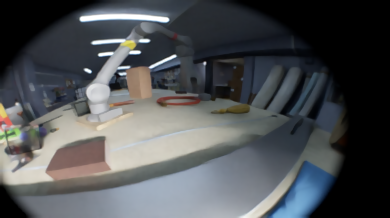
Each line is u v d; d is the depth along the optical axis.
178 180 0.102
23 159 0.115
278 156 0.115
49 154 0.158
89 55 2.087
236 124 0.277
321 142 0.143
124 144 0.203
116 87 2.703
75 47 1.335
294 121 0.242
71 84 3.716
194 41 1.829
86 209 0.061
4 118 0.163
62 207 0.055
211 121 0.300
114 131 0.258
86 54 1.946
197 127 0.265
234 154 0.134
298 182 0.077
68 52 1.459
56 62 1.780
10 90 0.804
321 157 0.102
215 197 0.078
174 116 0.347
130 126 0.284
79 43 1.218
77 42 1.150
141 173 0.134
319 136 0.170
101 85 0.250
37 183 0.087
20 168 0.102
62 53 1.392
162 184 0.097
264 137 0.169
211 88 3.407
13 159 0.105
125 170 0.139
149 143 0.206
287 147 0.130
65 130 0.274
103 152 0.142
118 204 0.072
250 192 0.075
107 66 0.256
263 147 0.141
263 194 0.069
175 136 0.228
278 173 0.088
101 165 0.125
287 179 0.090
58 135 0.242
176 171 0.137
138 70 0.608
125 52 0.260
